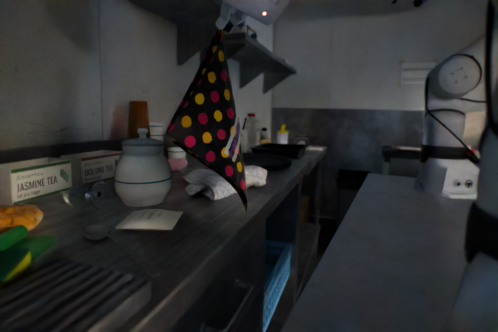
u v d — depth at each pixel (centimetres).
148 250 44.2
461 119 90.2
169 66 136.0
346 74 275.2
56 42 84.3
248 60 205.5
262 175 86.8
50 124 84.2
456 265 48.0
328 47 277.8
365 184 103.9
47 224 53.2
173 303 34.3
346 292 40.1
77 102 92.0
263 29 263.2
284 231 139.9
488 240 26.8
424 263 48.4
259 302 77.2
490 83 26.9
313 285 41.6
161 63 130.3
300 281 160.2
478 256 28.4
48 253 42.5
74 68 90.2
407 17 254.3
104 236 46.6
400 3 254.9
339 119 281.2
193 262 41.1
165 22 131.1
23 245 43.6
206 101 51.0
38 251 41.8
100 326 25.7
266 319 103.9
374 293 40.0
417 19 252.1
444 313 36.1
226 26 54.1
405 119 263.0
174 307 34.5
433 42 250.1
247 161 125.0
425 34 251.4
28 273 37.2
